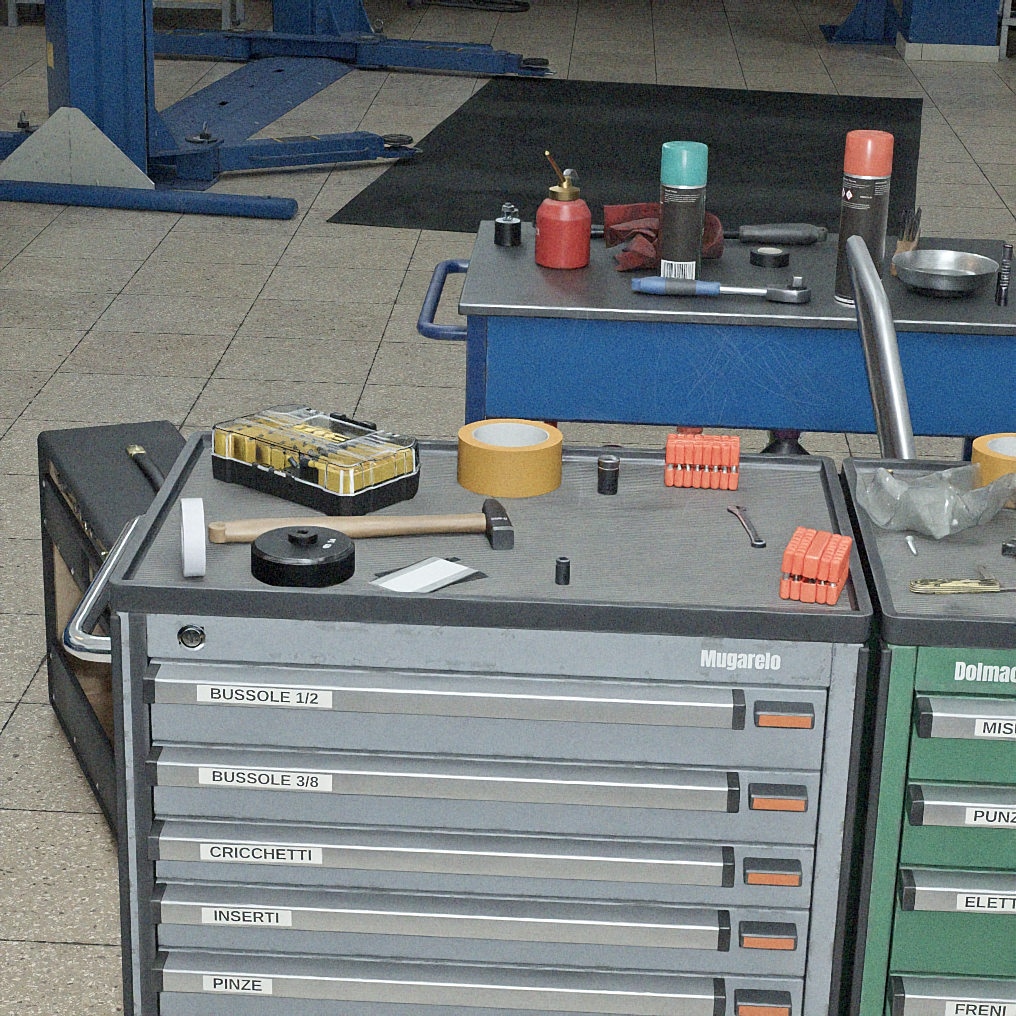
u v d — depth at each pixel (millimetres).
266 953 2244
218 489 2396
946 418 3220
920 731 2092
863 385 3210
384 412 5755
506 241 3501
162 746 2170
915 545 2295
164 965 2222
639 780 2131
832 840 2172
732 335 3195
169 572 2176
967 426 3222
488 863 2159
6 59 10595
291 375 6032
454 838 2180
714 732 2140
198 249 7287
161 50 10665
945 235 7740
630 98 10020
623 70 10741
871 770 2143
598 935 2179
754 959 2218
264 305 6677
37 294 6727
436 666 2132
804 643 2106
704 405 3230
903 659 2107
